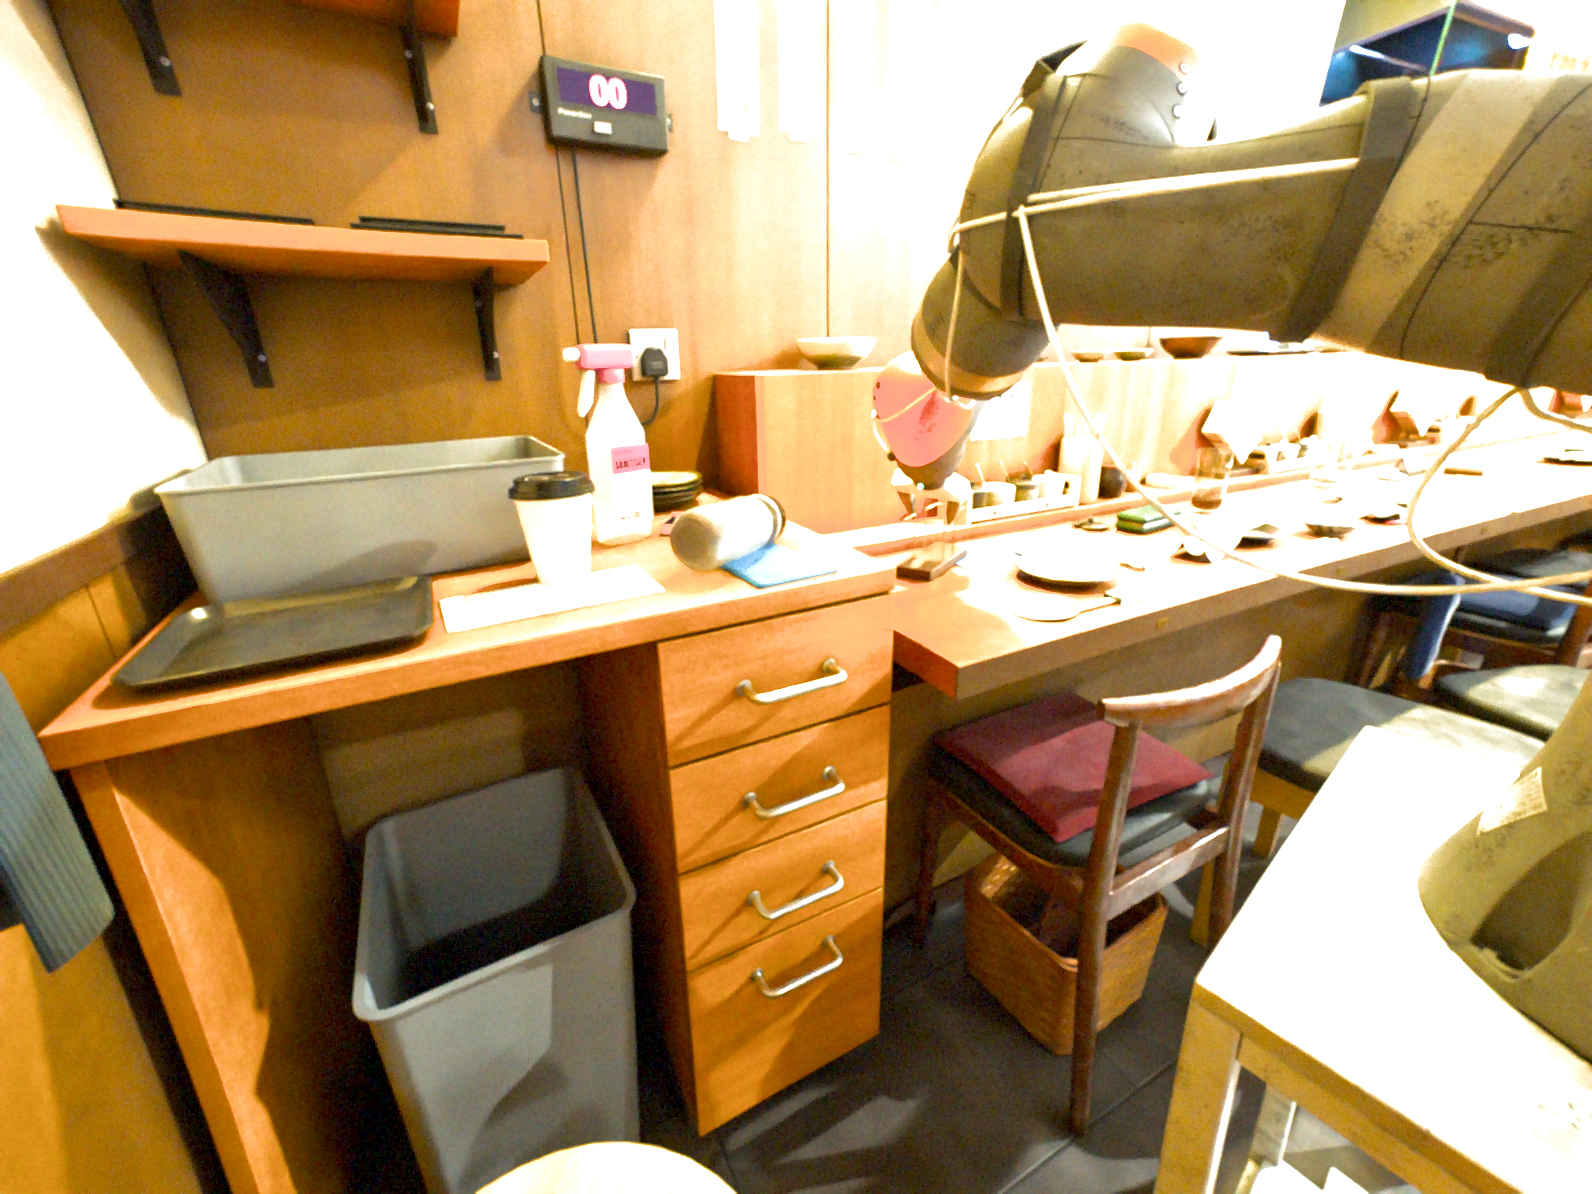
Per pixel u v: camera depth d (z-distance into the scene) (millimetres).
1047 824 930
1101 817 839
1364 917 446
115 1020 546
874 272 1351
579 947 779
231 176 884
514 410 1114
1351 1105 357
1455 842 455
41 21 761
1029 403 1399
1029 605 944
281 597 692
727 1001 854
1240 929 436
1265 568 386
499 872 1066
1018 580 1060
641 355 1174
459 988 707
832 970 871
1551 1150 326
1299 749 1101
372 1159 971
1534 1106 343
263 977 726
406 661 565
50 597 529
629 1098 905
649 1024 1138
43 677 525
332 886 1032
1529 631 1576
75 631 574
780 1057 933
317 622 651
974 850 1326
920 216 1364
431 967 1044
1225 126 1691
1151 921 1077
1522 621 1594
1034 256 436
